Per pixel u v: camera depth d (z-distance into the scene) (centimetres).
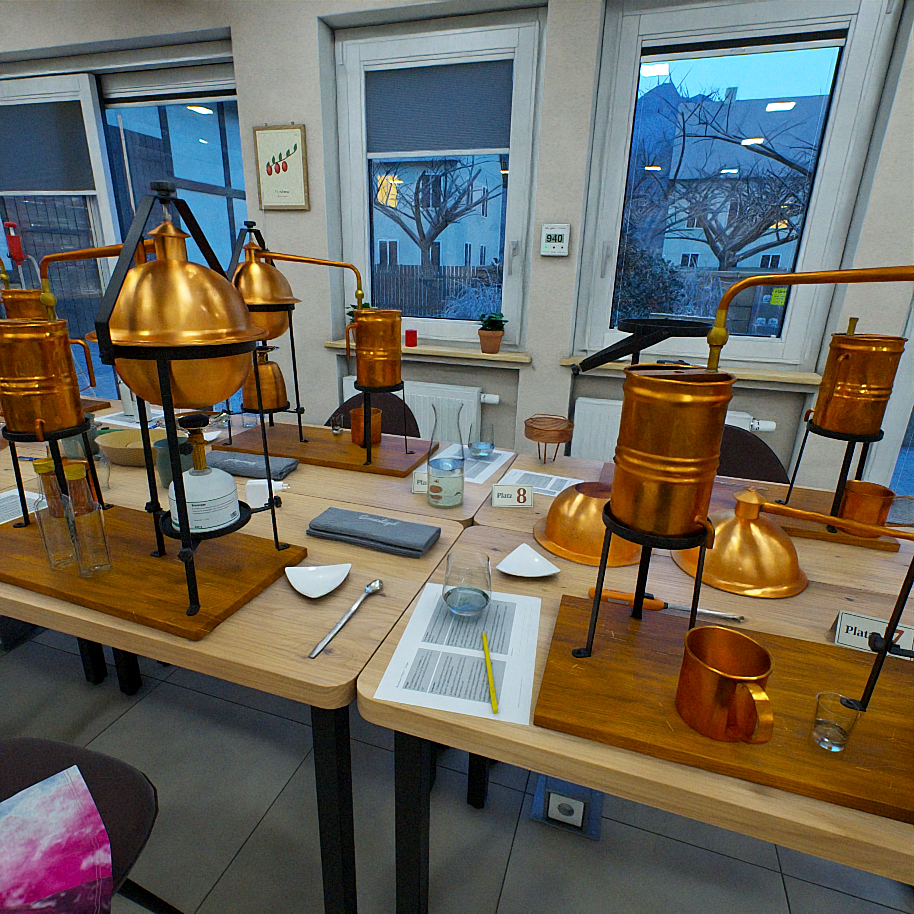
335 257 277.4
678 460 67.6
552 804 137.1
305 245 273.2
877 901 123.8
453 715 72.8
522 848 132.5
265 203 271.7
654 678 77.5
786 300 228.7
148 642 86.6
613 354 131.1
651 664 80.3
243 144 267.8
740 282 67.0
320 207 264.9
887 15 193.6
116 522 118.7
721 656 74.0
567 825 137.7
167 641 85.4
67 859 80.1
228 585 96.9
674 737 67.9
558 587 102.6
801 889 125.7
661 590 102.6
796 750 66.6
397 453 166.7
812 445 228.2
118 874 82.1
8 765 95.8
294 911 118.6
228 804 141.3
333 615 92.7
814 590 104.0
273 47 249.6
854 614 88.4
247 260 160.1
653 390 66.7
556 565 110.2
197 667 84.6
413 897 92.1
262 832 134.6
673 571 109.2
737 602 99.5
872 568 112.5
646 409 67.9
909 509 138.4
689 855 132.1
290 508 132.4
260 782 147.4
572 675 77.7
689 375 69.2
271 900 120.5
